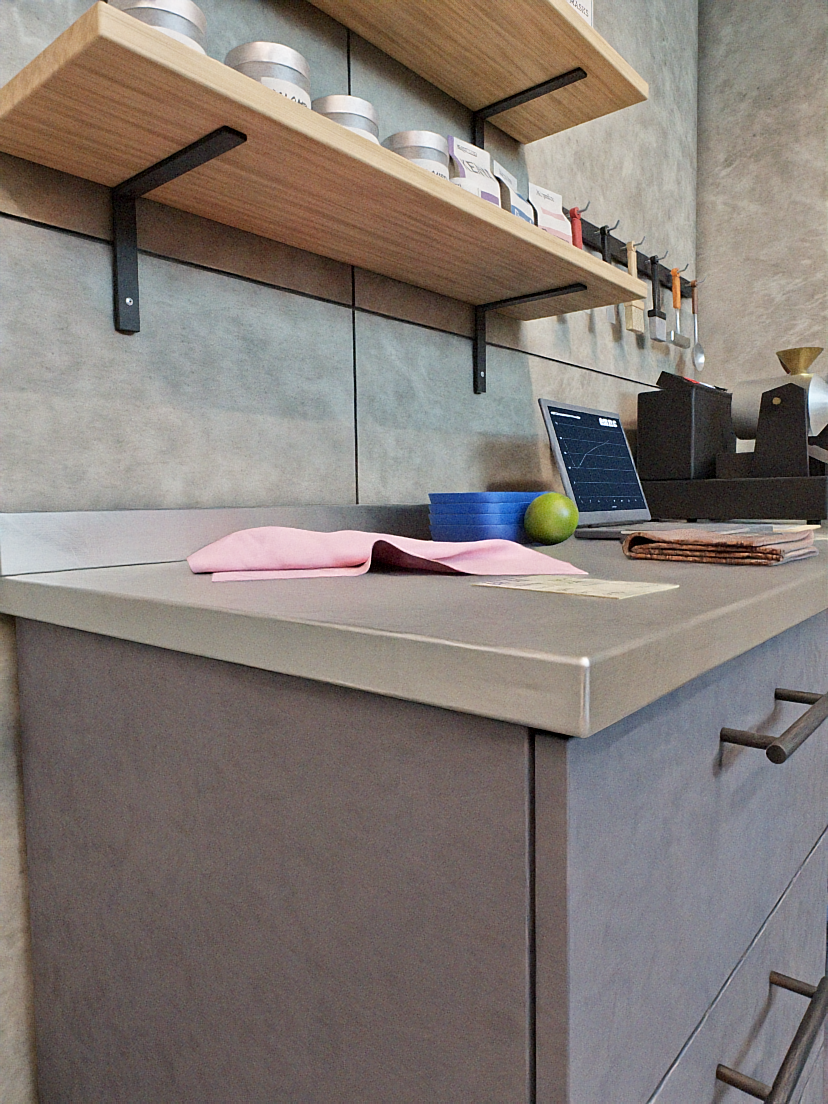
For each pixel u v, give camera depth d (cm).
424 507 116.1
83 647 61.4
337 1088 43.9
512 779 34.6
